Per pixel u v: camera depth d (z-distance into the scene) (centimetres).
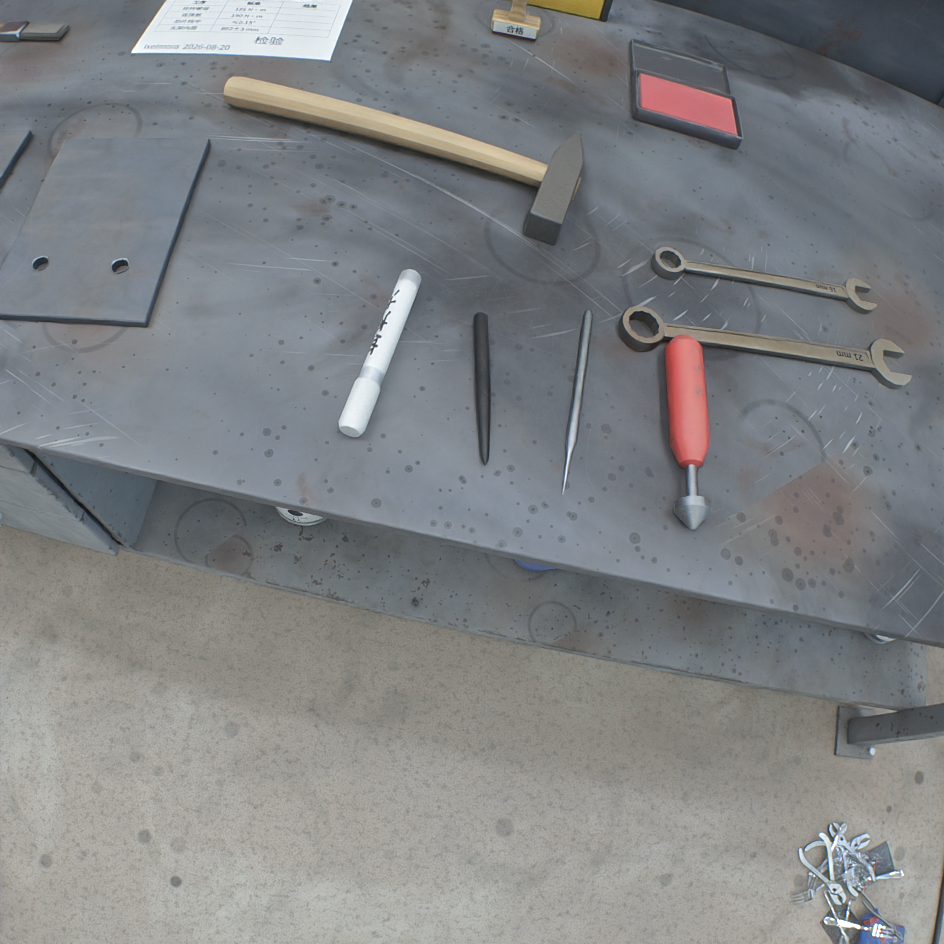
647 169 55.7
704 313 49.9
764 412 46.7
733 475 44.8
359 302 50.0
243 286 50.6
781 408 46.8
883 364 47.5
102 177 54.4
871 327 49.8
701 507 41.5
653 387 47.4
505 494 44.4
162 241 51.5
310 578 110.2
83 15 66.4
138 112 58.8
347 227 52.7
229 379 47.7
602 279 50.9
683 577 42.2
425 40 62.6
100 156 55.5
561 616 107.5
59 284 50.2
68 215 52.9
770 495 44.3
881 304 50.8
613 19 65.3
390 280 50.7
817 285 50.6
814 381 47.7
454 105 58.5
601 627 106.7
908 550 42.5
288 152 56.1
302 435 46.0
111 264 50.6
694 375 44.8
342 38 62.7
